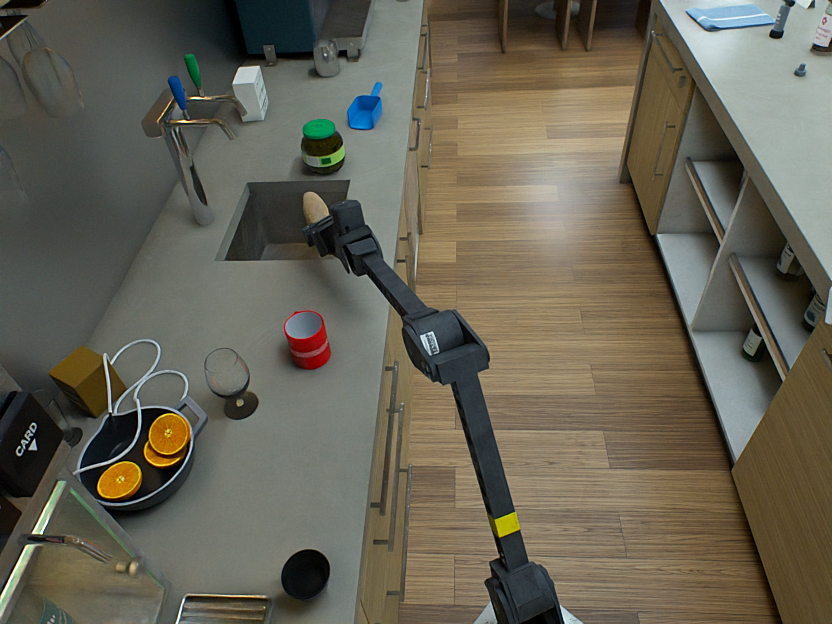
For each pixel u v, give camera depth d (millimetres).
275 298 1421
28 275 1177
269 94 2144
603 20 4654
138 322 1395
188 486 1096
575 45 4381
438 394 2330
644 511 1958
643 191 2807
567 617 1016
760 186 1665
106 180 1437
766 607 1739
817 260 1398
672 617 1737
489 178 3301
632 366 2362
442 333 877
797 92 1917
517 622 876
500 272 2779
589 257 2810
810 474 1462
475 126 3689
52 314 1245
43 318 1218
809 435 1464
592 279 2709
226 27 2173
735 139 1816
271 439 1153
